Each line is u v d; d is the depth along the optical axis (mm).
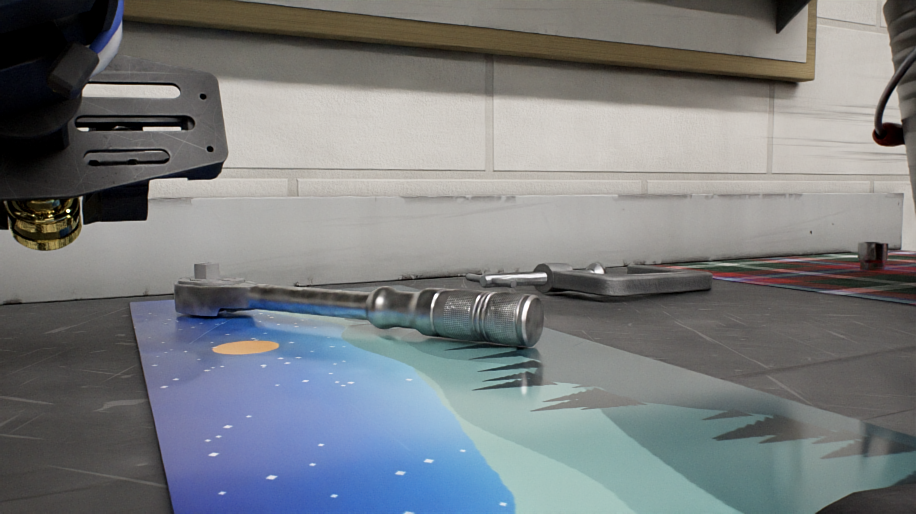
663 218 811
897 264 791
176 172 300
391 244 669
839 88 946
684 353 361
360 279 658
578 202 758
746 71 840
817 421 244
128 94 577
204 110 312
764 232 883
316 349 363
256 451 218
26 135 247
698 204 833
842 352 361
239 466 206
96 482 203
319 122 647
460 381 299
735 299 544
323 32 620
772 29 851
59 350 378
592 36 740
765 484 191
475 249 709
